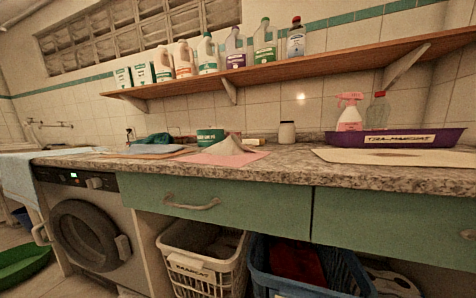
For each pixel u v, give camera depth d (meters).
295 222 0.268
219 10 0.832
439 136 0.397
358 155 0.322
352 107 0.533
